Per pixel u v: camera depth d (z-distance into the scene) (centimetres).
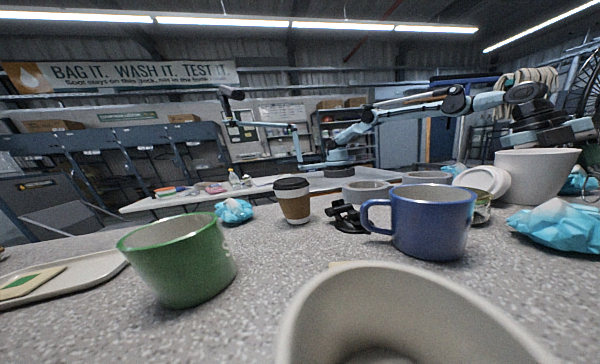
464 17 343.9
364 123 63.2
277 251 24.2
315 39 355.0
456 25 273.9
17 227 140.9
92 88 290.1
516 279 15.9
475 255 19.5
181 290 15.5
